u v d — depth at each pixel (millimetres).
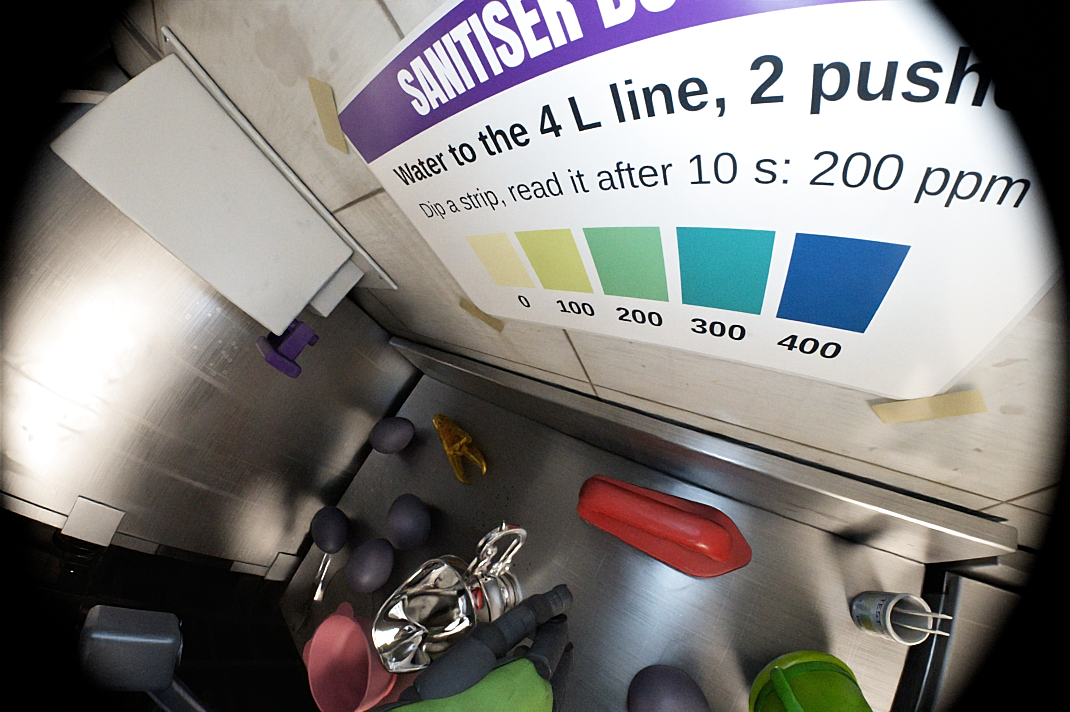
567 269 152
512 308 218
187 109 134
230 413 346
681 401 210
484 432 438
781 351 119
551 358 265
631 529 260
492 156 113
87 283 194
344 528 415
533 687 113
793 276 89
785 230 79
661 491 298
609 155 91
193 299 288
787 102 53
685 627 221
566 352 240
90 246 188
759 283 100
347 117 125
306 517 457
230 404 345
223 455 345
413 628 245
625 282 138
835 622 170
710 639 207
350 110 121
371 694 240
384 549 353
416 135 120
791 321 104
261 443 386
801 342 108
